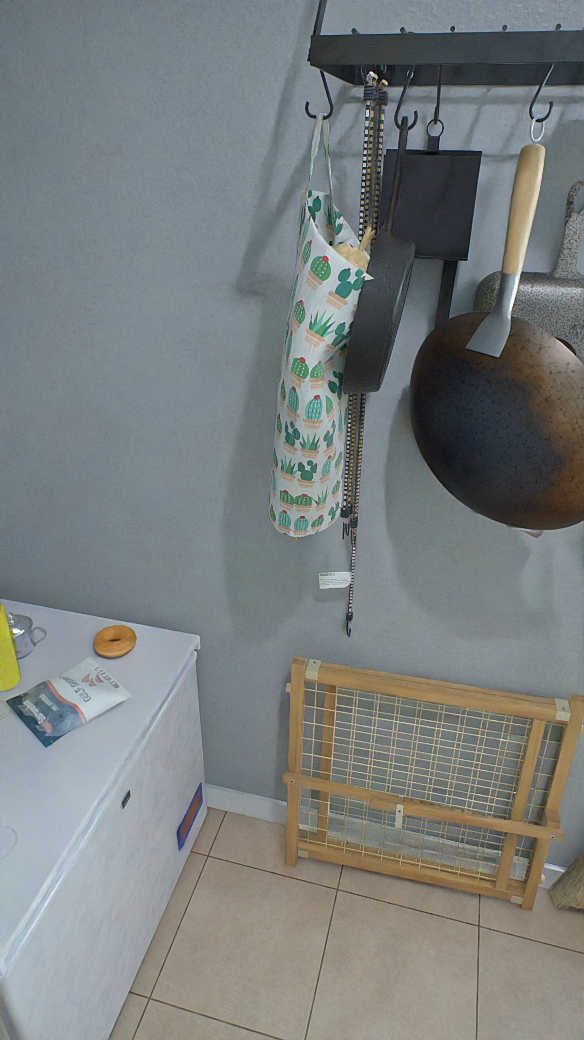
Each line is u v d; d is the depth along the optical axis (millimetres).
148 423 1438
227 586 1600
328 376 1002
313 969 1619
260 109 1096
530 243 1089
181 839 1777
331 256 865
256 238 1196
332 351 962
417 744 1690
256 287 1238
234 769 1921
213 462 1444
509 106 1009
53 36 1122
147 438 1457
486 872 1836
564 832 1560
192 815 1842
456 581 1432
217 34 1060
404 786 1775
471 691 1520
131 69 1116
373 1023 1521
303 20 1023
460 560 1404
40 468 1573
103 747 1348
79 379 1429
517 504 1052
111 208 1236
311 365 934
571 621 1407
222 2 1038
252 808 1964
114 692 1447
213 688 1782
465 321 1021
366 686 1550
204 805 1945
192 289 1271
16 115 1199
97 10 1087
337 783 1679
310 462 1053
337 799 1869
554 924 1723
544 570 1366
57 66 1143
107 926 1389
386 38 775
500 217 1082
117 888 1412
